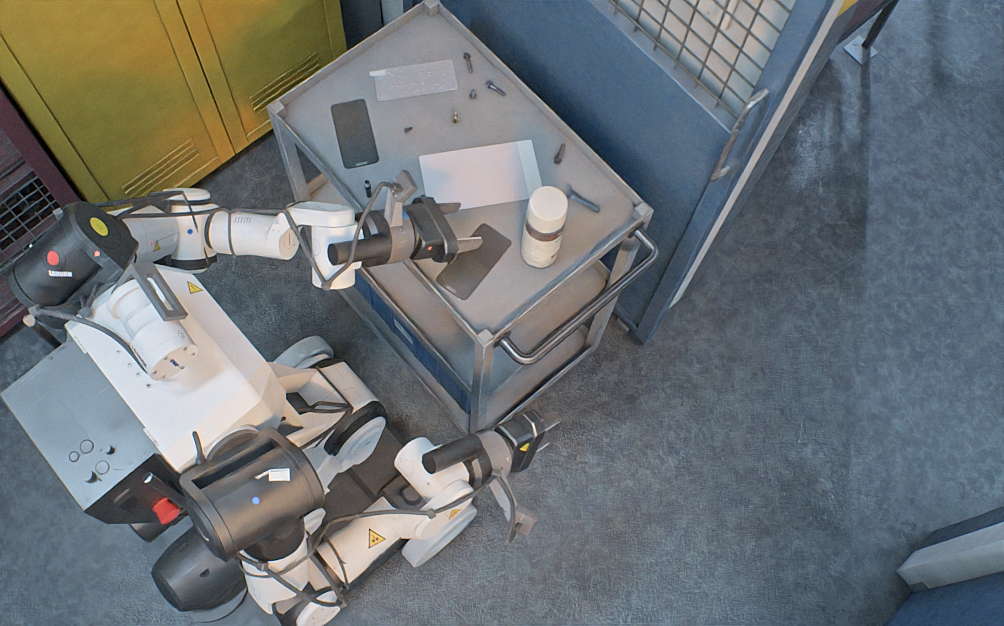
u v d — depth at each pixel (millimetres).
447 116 1900
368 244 1524
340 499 2323
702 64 1652
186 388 1253
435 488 1515
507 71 1912
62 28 1916
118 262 1324
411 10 1946
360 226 1491
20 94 1961
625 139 2036
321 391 1886
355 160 1860
